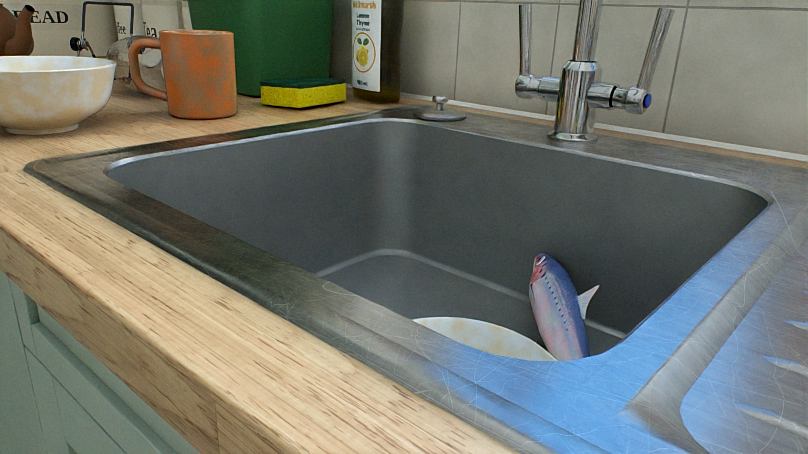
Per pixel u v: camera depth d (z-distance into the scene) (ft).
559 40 2.419
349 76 3.280
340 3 3.190
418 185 2.426
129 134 1.993
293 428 0.652
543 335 1.755
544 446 0.621
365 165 2.389
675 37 2.128
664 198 1.786
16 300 1.798
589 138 2.045
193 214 1.862
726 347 0.867
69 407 1.692
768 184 1.633
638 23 2.200
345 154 2.295
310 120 2.266
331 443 0.632
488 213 2.220
